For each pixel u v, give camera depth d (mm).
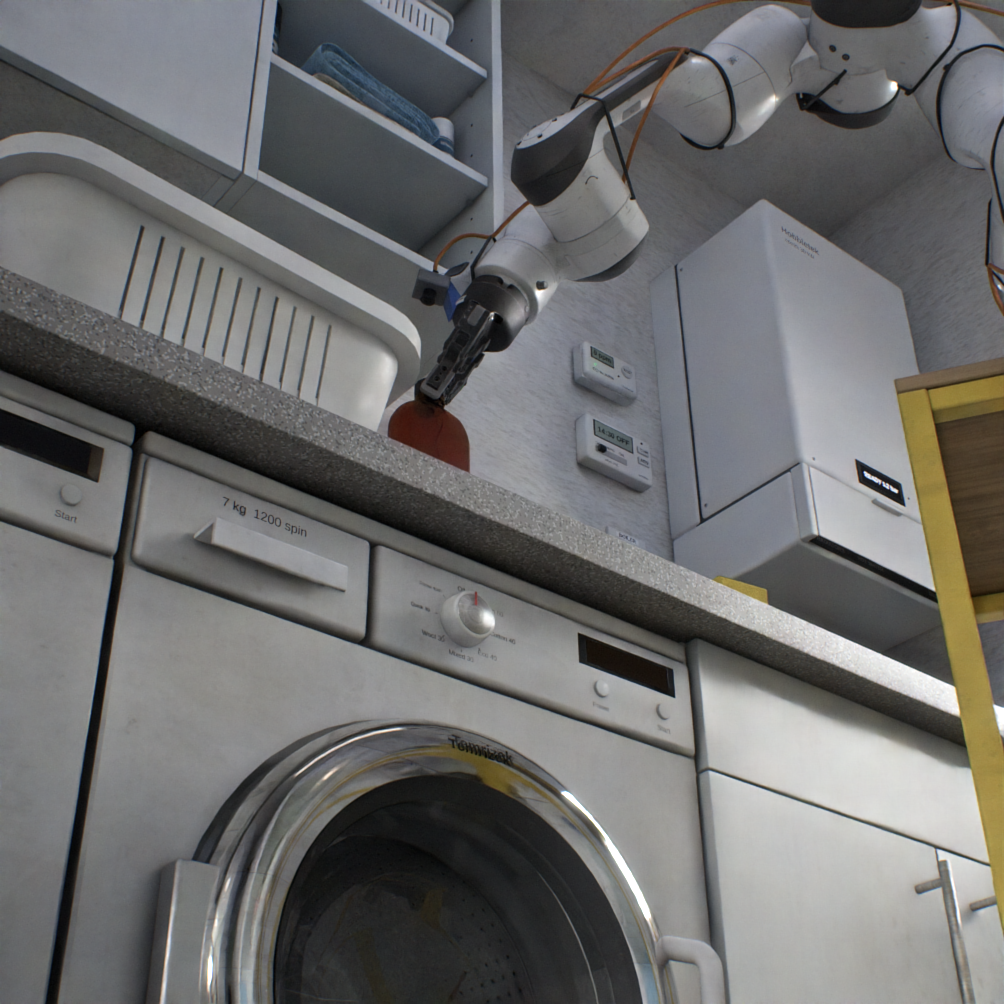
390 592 1259
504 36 2868
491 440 2345
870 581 2390
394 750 1128
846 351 2603
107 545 1097
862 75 1702
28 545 1058
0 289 1080
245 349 2033
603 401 2588
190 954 966
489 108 2184
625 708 1387
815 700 1579
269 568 1186
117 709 1046
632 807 1339
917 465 1204
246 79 1842
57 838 974
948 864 1525
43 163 1240
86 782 1018
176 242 1303
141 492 1145
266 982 976
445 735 1171
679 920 1313
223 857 1014
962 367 1239
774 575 2369
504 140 2755
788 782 1486
